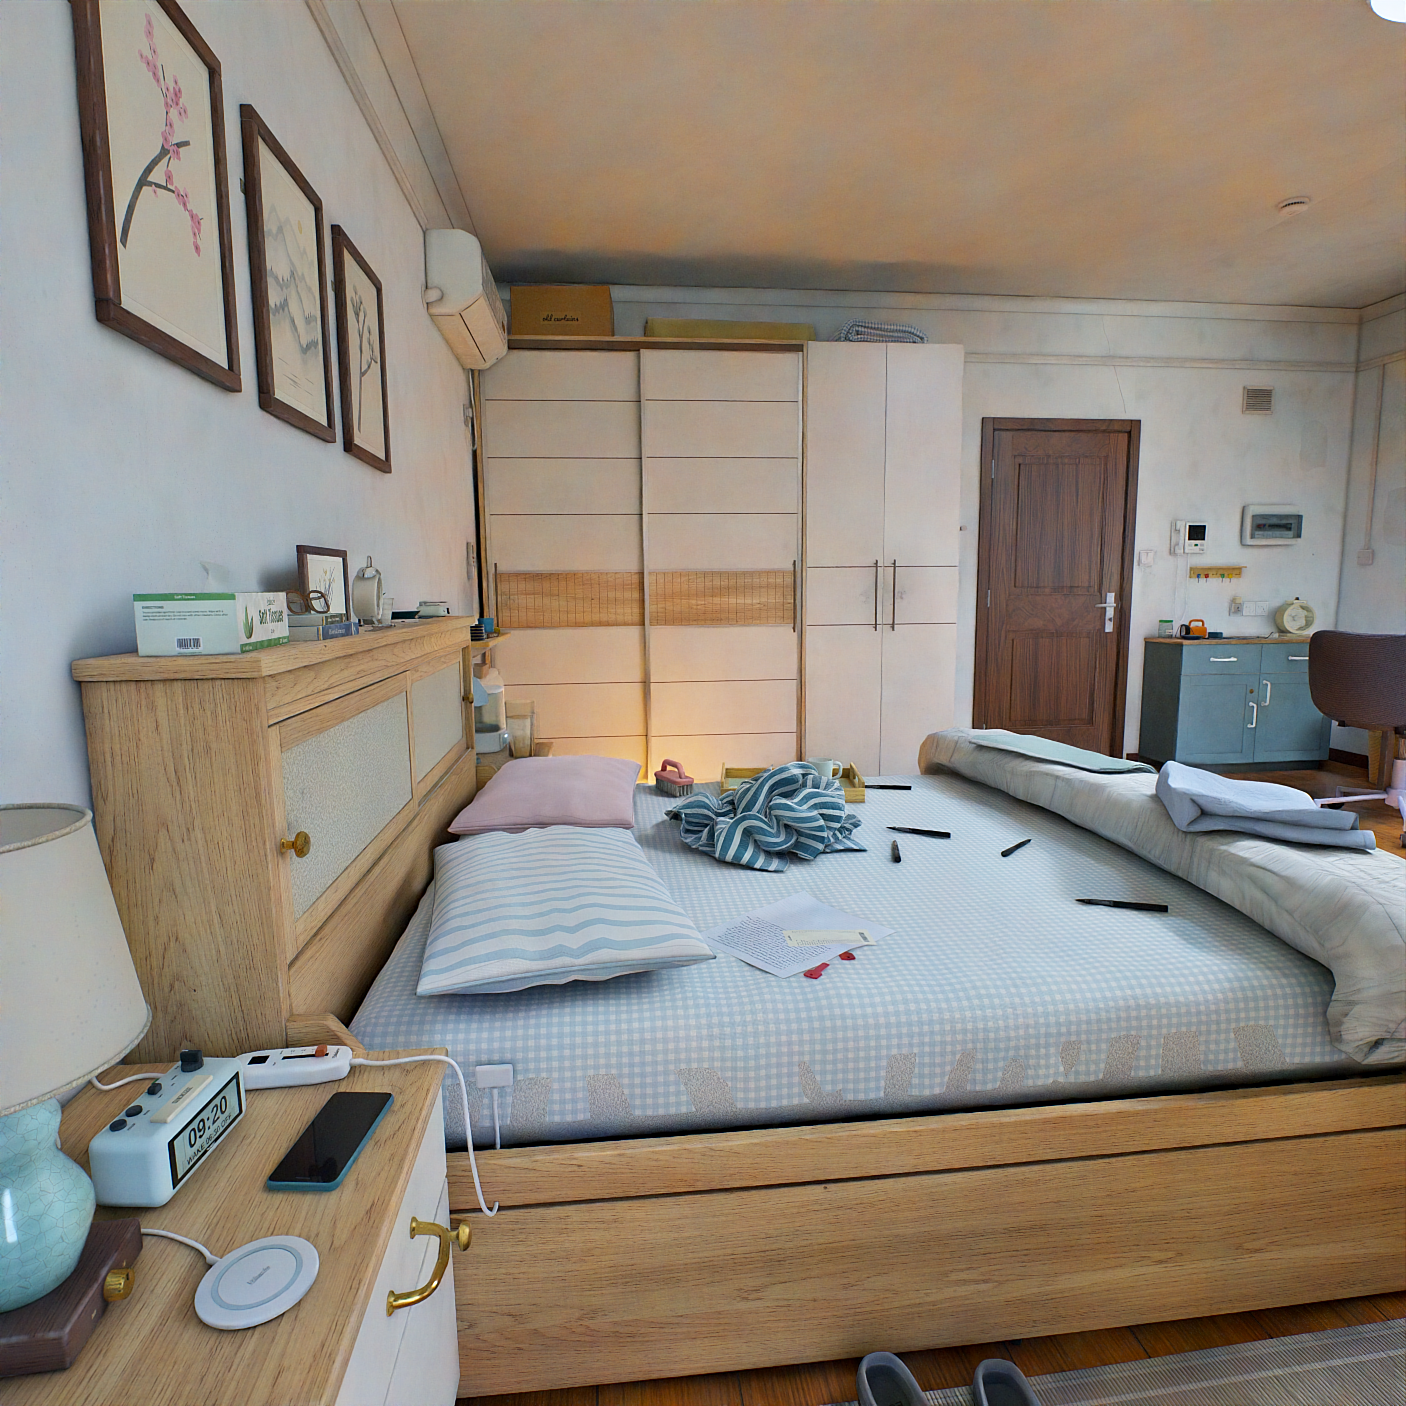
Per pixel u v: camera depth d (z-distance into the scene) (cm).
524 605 415.0
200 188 128.1
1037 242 397.4
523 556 411.8
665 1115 118.4
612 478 411.3
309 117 181.1
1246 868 141.5
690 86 270.7
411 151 281.2
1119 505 499.7
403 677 174.0
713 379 407.1
